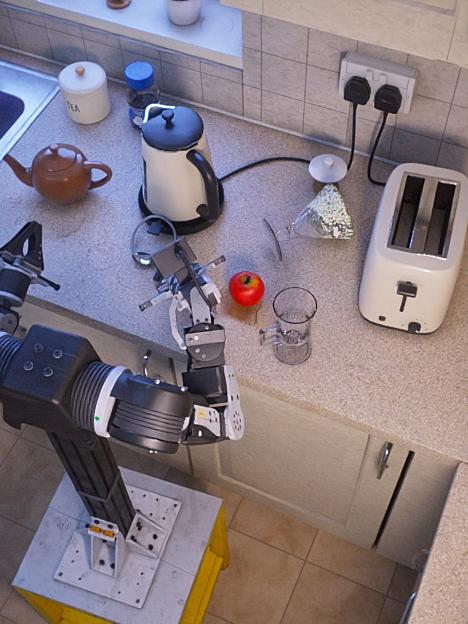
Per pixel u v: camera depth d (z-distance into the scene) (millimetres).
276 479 1933
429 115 1610
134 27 1778
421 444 1393
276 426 1689
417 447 1406
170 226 1649
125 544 1690
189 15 1750
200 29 1769
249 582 2162
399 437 1404
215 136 1811
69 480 1833
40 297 1581
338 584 2154
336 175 1643
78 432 1155
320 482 1831
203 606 2000
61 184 1633
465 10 1047
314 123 1760
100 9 1816
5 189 1739
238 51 1726
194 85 1823
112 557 1719
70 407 1124
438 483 1577
